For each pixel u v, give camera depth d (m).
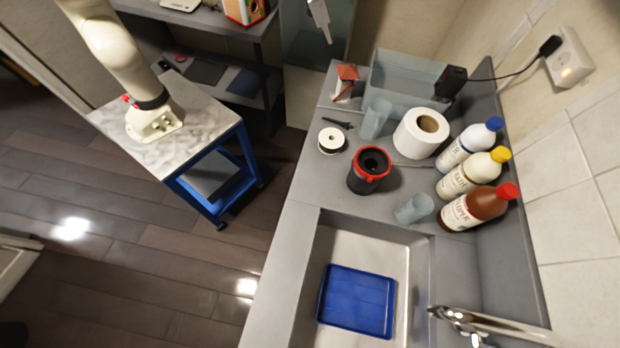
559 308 0.441
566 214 0.470
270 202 1.622
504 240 0.585
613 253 0.383
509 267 0.552
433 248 0.673
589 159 0.452
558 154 0.517
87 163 1.622
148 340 1.201
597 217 0.417
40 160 1.599
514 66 0.734
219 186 1.301
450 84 0.719
